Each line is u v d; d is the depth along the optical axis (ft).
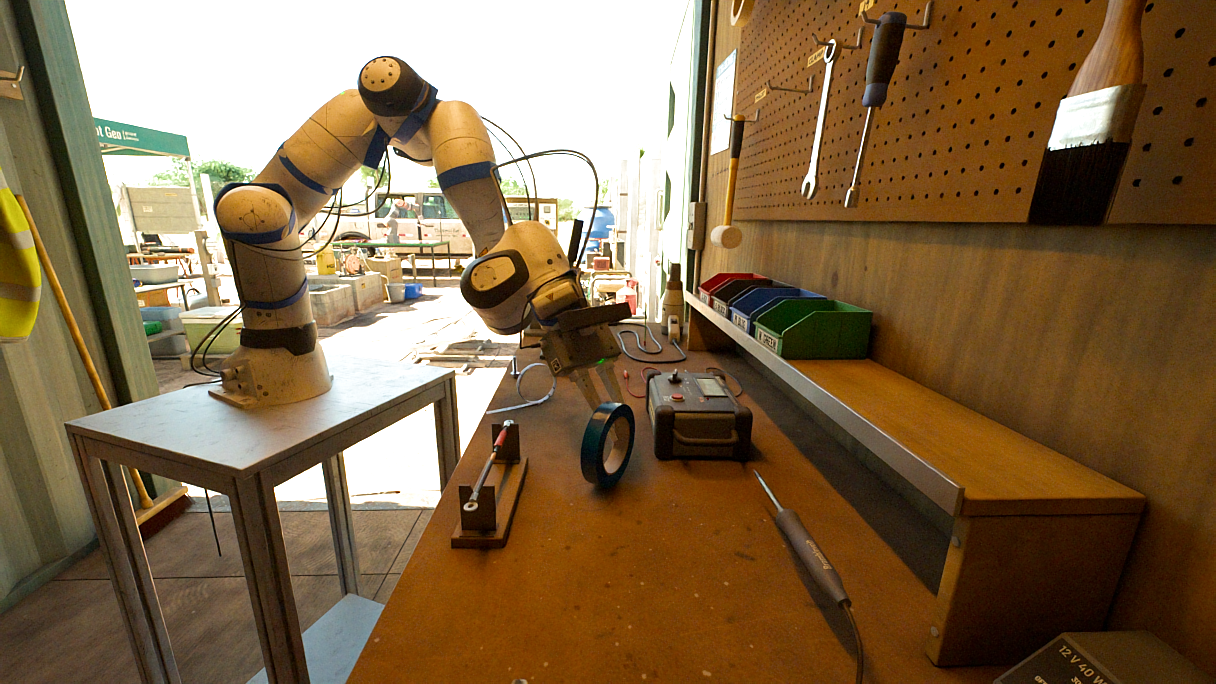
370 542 6.118
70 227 5.630
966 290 1.785
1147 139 1.158
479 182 2.618
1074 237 1.392
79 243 5.701
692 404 2.452
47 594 5.217
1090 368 1.347
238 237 2.439
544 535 1.834
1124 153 1.084
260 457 2.229
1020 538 1.210
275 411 2.750
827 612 1.492
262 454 2.257
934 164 1.862
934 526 1.922
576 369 2.325
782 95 3.292
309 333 2.934
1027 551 1.222
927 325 1.987
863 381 2.028
